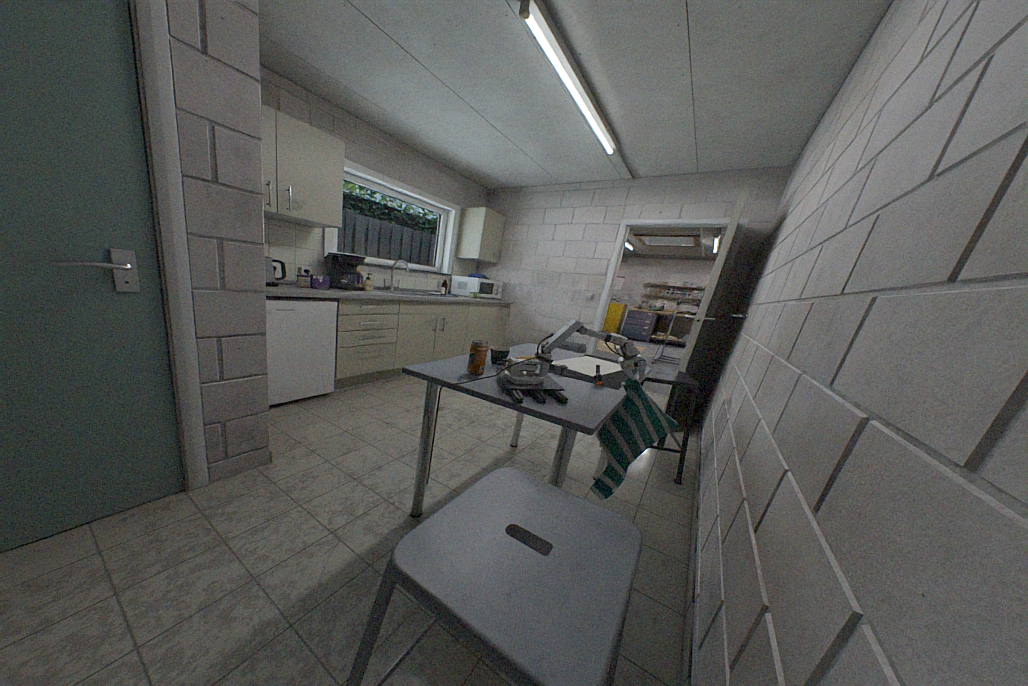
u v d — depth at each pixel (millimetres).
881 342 415
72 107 711
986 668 189
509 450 1616
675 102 1658
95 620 695
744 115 1702
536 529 446
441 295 2794
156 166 828
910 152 527
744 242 2407
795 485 518
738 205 1745
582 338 3193
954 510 242
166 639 675
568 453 750
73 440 858
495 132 2191
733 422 1153
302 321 1763
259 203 1024
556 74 1545
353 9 1291
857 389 431
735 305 2491
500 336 3612
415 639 581
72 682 593
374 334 2198
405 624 754
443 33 1366
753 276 2242
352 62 1620
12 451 782
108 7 711
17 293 724
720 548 787
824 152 1270
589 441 1815
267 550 908
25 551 829
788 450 586
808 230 1060
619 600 354
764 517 586
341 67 1670
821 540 395
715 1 1092
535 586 360
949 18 561
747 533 638
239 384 1129
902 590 261
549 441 1761
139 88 778
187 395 1018
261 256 1071
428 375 883
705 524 1019
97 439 894
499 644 298
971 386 265
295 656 670
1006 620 188
